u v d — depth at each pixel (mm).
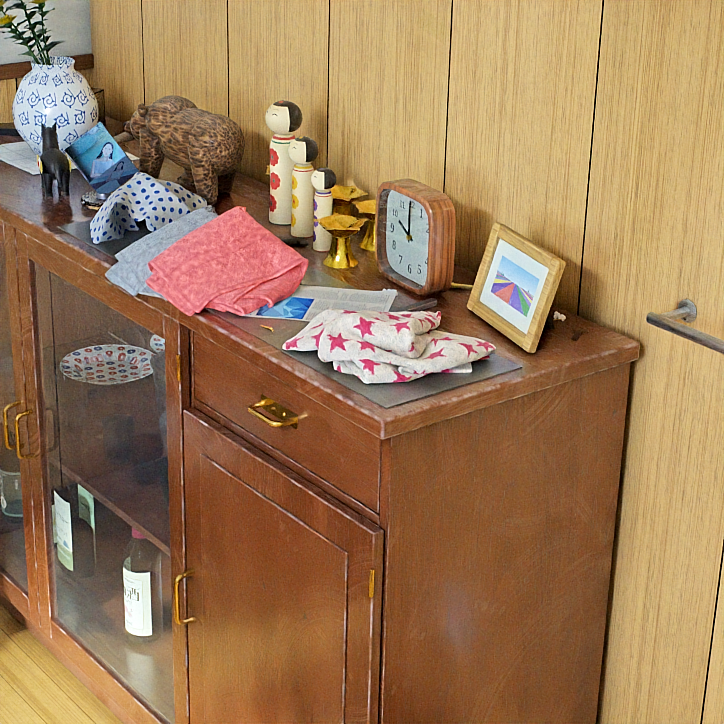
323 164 2820
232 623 2442
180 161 2821
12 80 3327
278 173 2685
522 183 2413
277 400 2240
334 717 2258
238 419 2340
